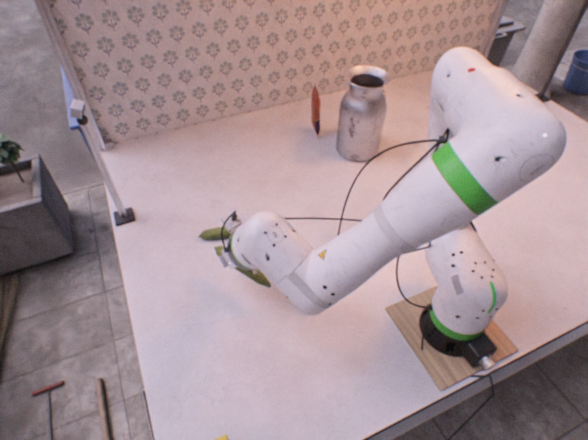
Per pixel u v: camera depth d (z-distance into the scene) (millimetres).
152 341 1020
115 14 1283
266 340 1025
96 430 1607
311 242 1247
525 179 578
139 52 1390
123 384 1732
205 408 911
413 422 1421
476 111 605
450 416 1659
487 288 833
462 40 1969
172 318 1064
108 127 1522
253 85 1659
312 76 1749
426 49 1913
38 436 1590
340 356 999
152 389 939
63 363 1791
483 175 578
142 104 1517
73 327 1911
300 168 1487
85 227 2341
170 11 1344
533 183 1446
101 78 1394
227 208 1343
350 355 1001
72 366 1783
